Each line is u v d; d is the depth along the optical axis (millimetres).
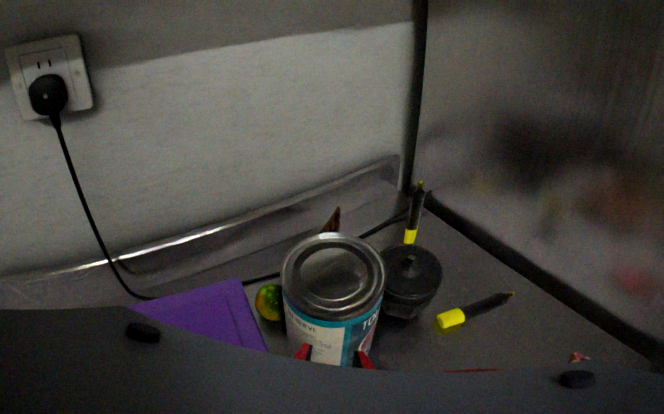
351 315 222
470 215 485
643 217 233
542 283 357
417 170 595
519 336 284
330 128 530
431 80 530
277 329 351
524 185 388
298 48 460
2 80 284
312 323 233
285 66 458
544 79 347
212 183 450
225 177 458
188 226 449
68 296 347
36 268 344
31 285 317
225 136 441
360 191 568
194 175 433
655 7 210
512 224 409
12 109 296
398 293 317
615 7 250
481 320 322
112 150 368
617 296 250
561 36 317
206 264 447
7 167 304
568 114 321
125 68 354
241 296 305
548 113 347
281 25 438
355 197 566
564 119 327
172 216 432
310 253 296
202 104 413
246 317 279
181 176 423
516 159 398
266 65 443
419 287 319
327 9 466
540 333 278
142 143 386
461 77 471
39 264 345
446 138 518
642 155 237
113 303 373
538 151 365
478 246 447
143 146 387
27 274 320
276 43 441
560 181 336
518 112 388
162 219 425
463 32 453
